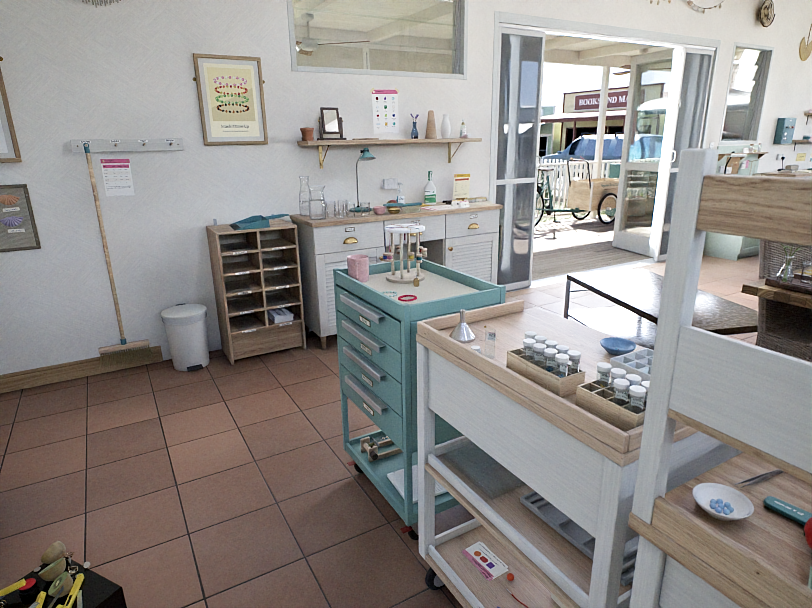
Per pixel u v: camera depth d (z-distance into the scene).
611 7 4.603
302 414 2.747
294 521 1.979
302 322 3.531
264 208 3.529
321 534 1.912
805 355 2.356
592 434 0.933
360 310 1.767
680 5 5.027
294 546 1.857
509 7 4.087
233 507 2.059
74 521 1.996
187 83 3.115
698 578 0.780
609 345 1.316
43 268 2.987
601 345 1.289
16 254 2.908
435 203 4.068
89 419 2.729
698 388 0.705
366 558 1.799
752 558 0.681
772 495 0.874
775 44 5.948
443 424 1.748
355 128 3.707
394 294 1.790
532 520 1.296
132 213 3.142
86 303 3.140
